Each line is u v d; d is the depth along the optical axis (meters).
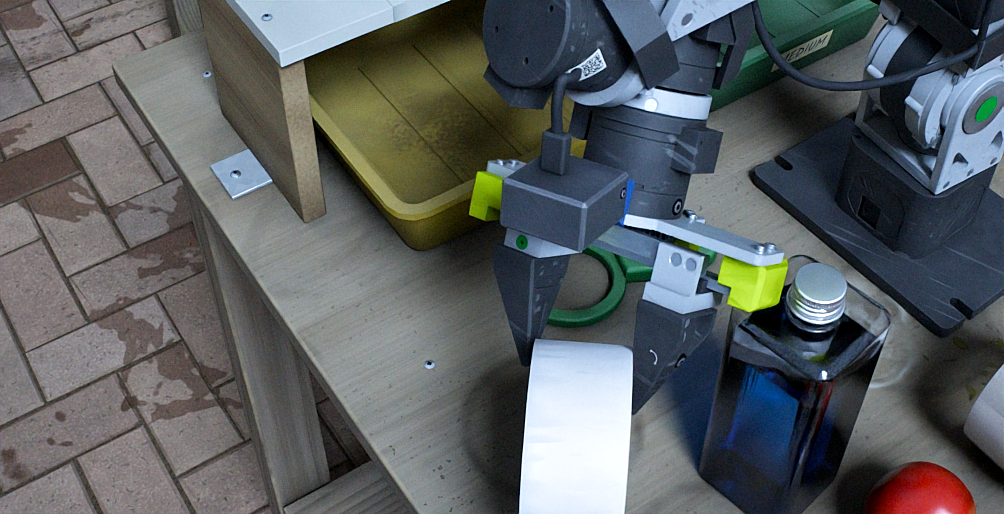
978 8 0.661
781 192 0.841
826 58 0.959
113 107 2.191
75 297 1.882
